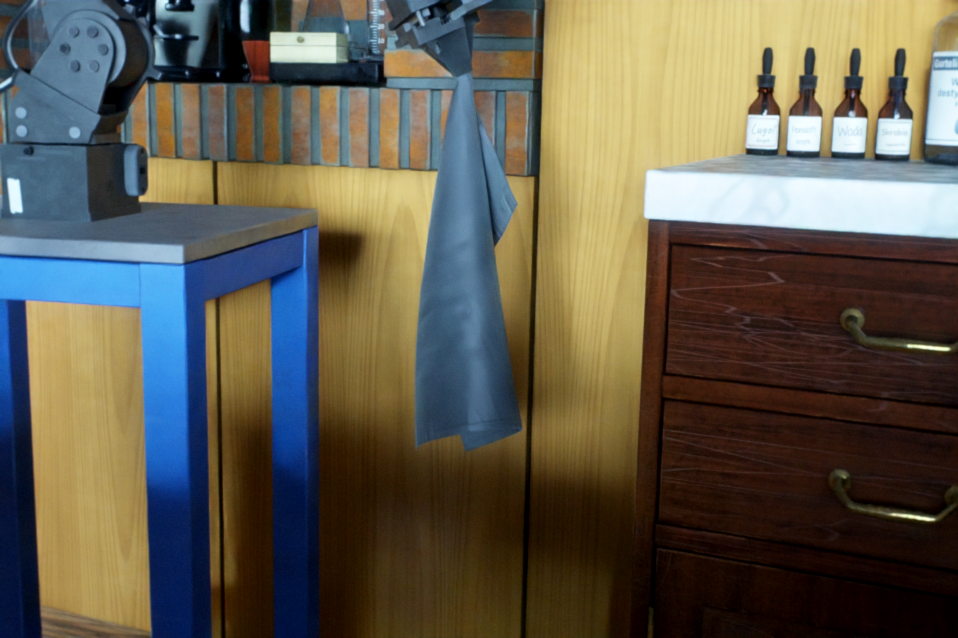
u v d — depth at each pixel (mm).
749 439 1016
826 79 1333
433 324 1099
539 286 1509
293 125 1588
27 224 1050
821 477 996
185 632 1001
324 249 1626
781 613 1029
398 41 1104
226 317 1708
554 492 1546
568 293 1495
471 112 1088
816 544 1007
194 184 1694
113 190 1117
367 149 1549
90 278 965
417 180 1554
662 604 1071
